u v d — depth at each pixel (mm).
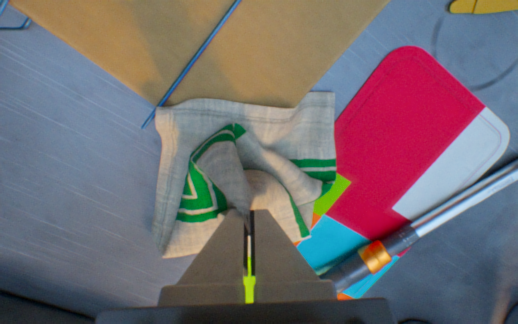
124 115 247
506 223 344
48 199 268
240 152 230
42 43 220
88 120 245
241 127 217
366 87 259
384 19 241
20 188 261
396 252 308
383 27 243
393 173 297
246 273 136
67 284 307
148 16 194
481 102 277
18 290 303
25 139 245
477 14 248
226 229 145
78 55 226
